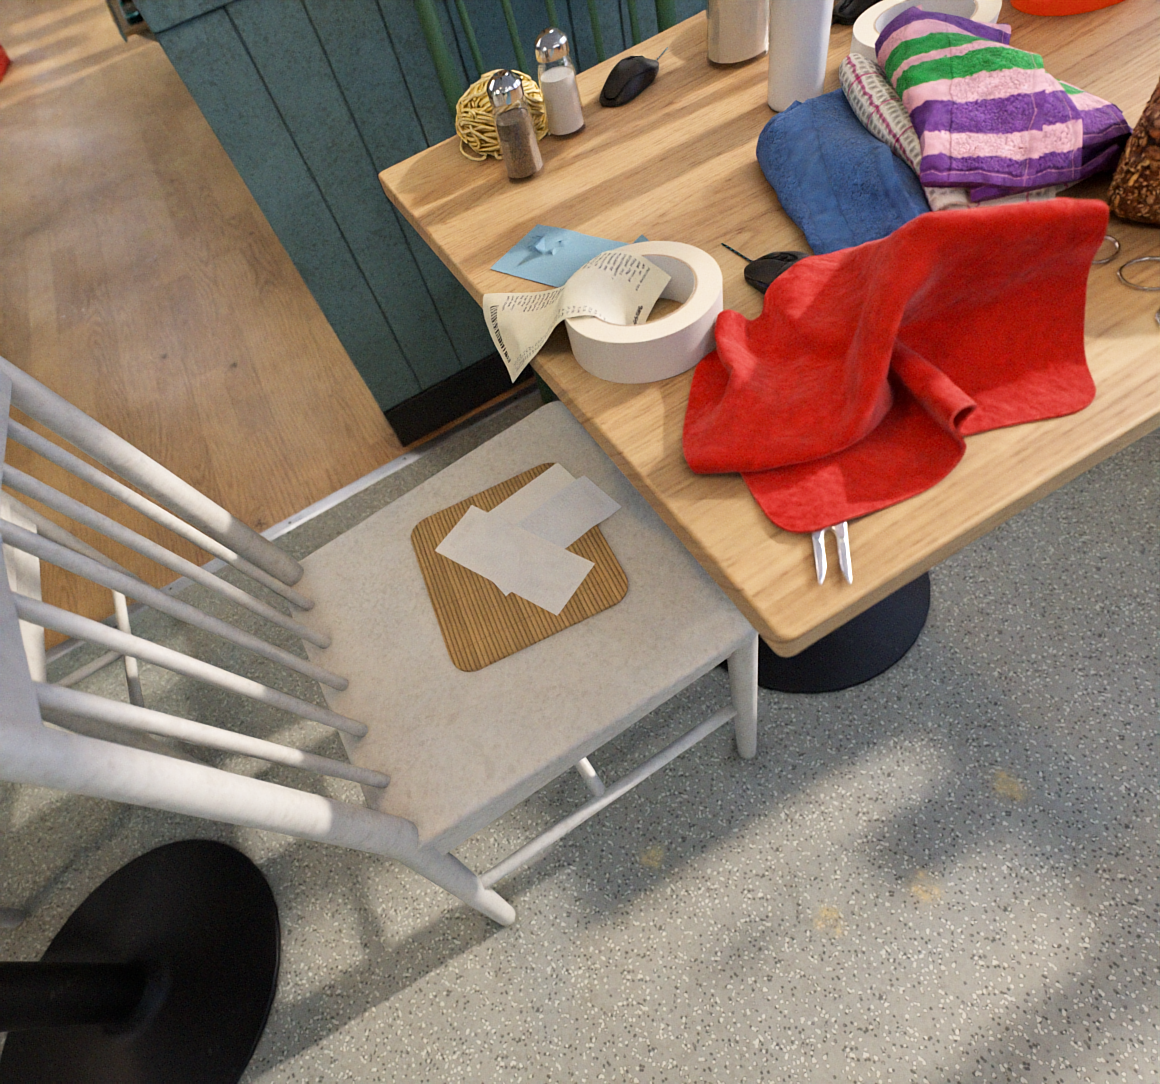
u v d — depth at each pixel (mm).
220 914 1055
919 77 474
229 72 977
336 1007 962
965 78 464
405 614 753
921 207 459
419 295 1347
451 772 640
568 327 468
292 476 1611
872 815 953
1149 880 853
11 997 812
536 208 624
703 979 888
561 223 601
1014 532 1143
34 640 934
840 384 401
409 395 1499
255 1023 965
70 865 1173
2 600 378
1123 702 967
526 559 752
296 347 1912
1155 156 417
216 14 932
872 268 410
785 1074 820
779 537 375
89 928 1091
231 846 1124
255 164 1065
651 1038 866
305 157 1090
